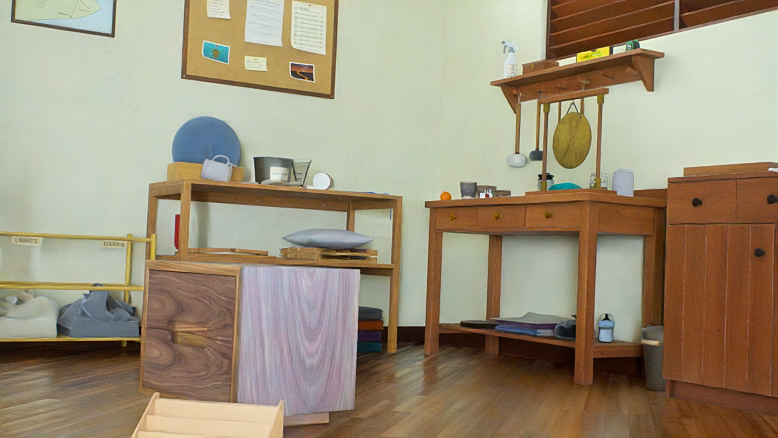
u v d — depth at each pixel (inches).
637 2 179.88
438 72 229.16
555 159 193.27
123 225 189.51
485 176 213.09
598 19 190.20
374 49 220.02
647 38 175.72
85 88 186.05
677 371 142.56
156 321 113.39
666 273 145.47
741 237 134.13
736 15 161.60
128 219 190.04
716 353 136.67
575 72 186.26
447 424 113.00
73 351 173.89
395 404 126.76
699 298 139.82
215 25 199.58
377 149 220.06
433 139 228.14
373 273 203.52
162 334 112.08
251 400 100.53
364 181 218.15
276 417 89.74
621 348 161.05
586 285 156.77
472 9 221.01
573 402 135.45
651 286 165.12
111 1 188.65
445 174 226.63
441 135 229.02
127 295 187.66
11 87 179.01
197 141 187.01
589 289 157.08
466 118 220.59
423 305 226.00
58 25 183.33
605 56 174.21
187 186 173.55
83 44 185.97
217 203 199.76
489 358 192.35
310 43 210.95
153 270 115.18
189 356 107.01
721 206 137.38
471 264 215.71
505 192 178.21
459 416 119.16
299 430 105.22
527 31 203.29
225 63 199.86
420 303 225.57
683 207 143.36
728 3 160.67
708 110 160.76
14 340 163.15
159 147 193.51
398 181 222.88
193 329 108.09
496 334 179.79
